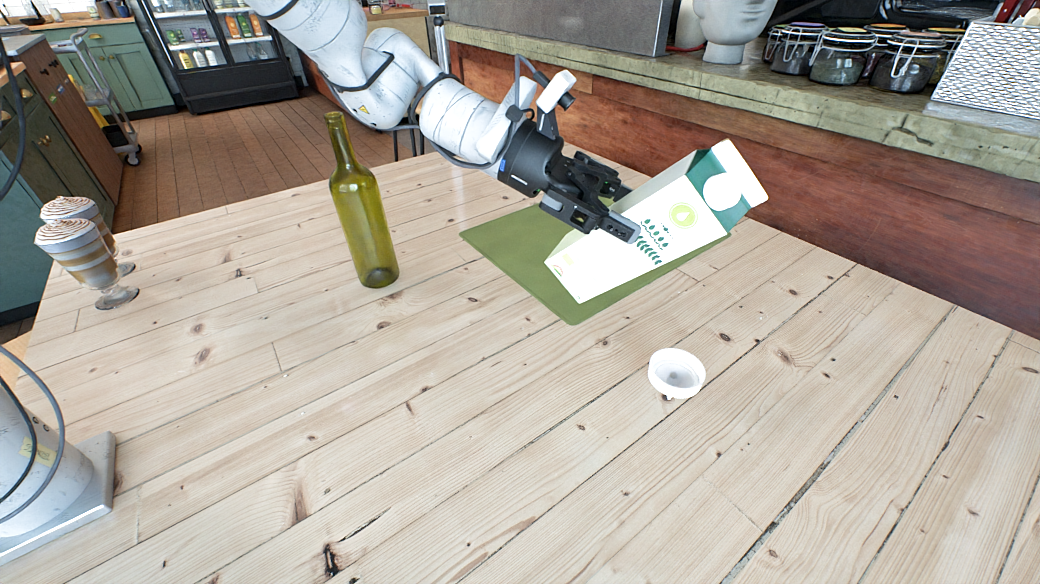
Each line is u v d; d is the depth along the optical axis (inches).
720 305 28.06
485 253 33.39
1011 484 18.21
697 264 31.83
